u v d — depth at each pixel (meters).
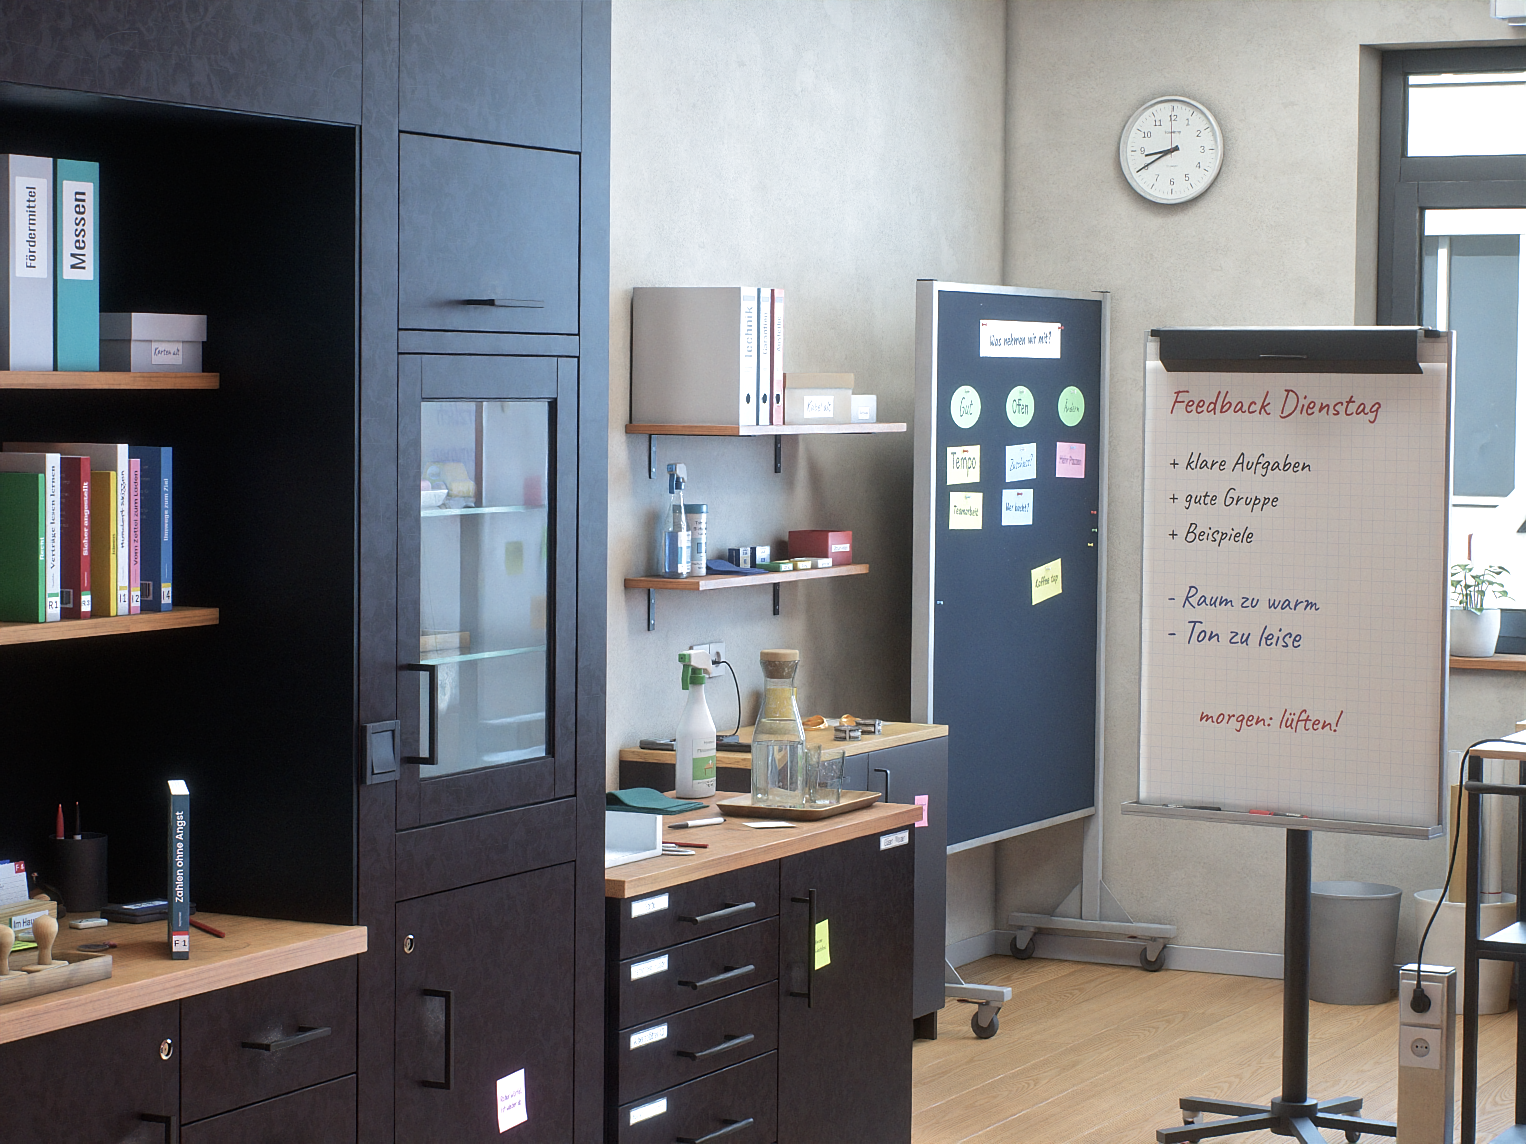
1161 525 7.564
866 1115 6.267
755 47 8.775
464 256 4.947
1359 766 7.339
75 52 4.160
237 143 4.781
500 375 5.045
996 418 9.374
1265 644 7.443
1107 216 10.063
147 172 4.851
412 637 4.860
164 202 4.840
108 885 4.934
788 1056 5.979
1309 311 9.806
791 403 8.402
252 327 4.783
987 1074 8.528
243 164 4.778
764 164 8.840
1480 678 9.633
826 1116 6.120
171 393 4.849
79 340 4.556
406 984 4.875
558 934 5.245
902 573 9.661
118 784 4.918
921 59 9.660
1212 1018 9.308
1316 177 9.780
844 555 8.942
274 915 4.809
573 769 5.269
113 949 4.542
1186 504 7.530
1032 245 10.170
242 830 4.827
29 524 4.497
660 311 8.209
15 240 4.435
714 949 5.723
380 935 4.811
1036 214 10.160
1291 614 7.408
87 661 4.933
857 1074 6.227
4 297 4.432
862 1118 6.252
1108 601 10.112
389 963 4.833
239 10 4.449
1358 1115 7.773
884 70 9.451
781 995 5.947
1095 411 9.993
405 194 4.807
